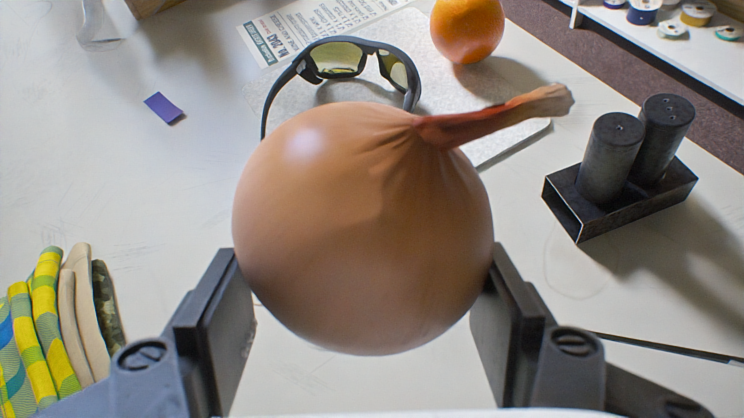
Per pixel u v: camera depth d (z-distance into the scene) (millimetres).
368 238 100
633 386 94
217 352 109
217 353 109
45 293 363
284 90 522
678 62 1556
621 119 311
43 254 403
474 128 109
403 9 575
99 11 701
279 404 331
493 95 467
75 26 686
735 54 1538
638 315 328
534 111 111
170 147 503
